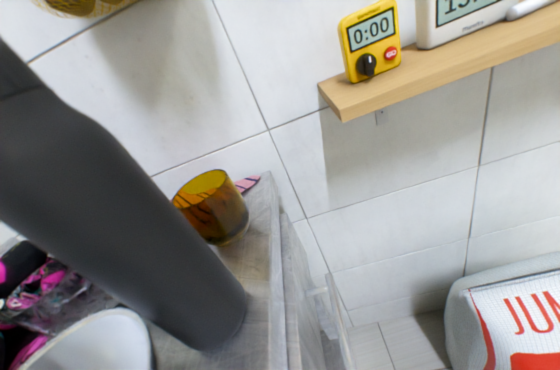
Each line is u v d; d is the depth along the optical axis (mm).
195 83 403
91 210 120
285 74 398
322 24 359
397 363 810
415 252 684
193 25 356
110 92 407
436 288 799
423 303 854
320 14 352
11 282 334
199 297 175
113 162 129
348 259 693
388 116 446
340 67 394
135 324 194
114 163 130
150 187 151
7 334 312
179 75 395
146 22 352
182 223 171
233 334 209
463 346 574
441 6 287
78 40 362
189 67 388
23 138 103
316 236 632
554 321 426
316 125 452
